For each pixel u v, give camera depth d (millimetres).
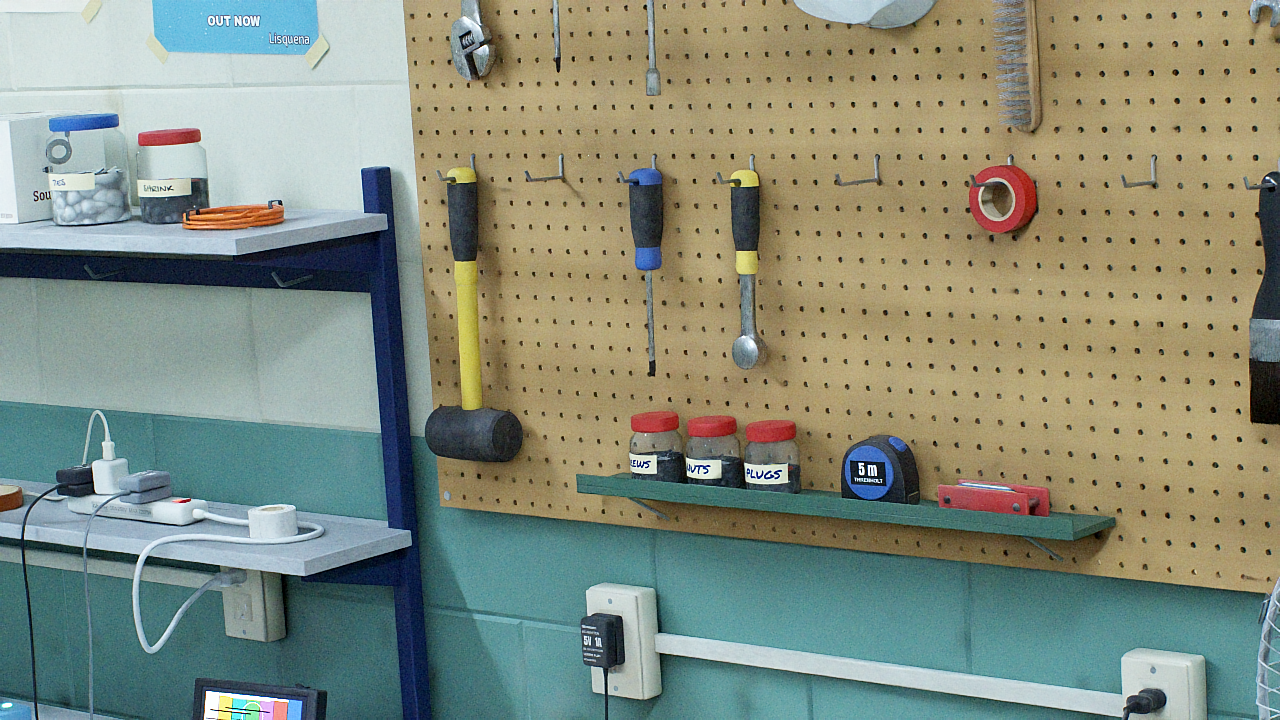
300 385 3498
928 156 2845
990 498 2793
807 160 2937
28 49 3720
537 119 3156
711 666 3159
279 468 3545
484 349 3257
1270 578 2685
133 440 3708
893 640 3000
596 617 3167
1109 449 2767
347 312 3429
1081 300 2761
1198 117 2654
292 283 3391
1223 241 2657
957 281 2846
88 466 3579
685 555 3158
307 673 3569
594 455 3178
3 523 3566
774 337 2998
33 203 3492
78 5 3644
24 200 3480
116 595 3776
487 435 3194
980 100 2798
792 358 2988
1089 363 2766
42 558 3834
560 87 3128
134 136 3618
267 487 3563
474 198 3203
